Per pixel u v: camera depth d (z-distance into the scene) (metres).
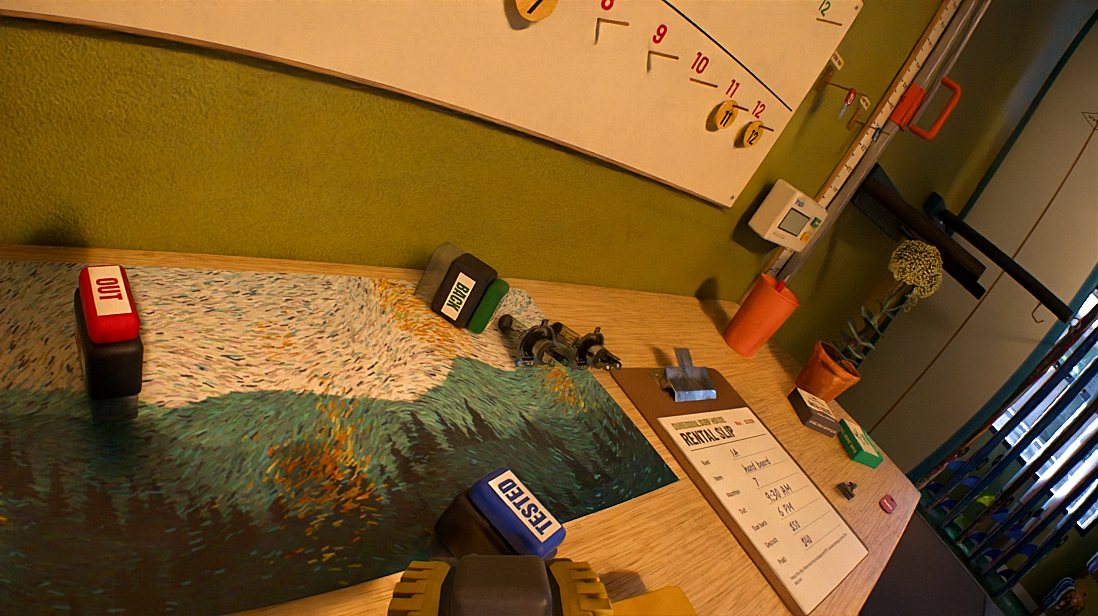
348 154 0.430
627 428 0.516
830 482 0.646
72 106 0.272
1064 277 1.250
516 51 0.430
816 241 1.027
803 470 0.626
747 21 0.537
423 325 0.485
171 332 0.328
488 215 0.566
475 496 0.271
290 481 0.296
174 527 0.234
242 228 0.418
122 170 0.324
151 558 0.215
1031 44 1.181
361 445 0.345
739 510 0.488
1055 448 2.464
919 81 0.847
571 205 0.624
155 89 0.303
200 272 0.387
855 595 0.472
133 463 0.246
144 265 0.359
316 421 0.341
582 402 0.513
